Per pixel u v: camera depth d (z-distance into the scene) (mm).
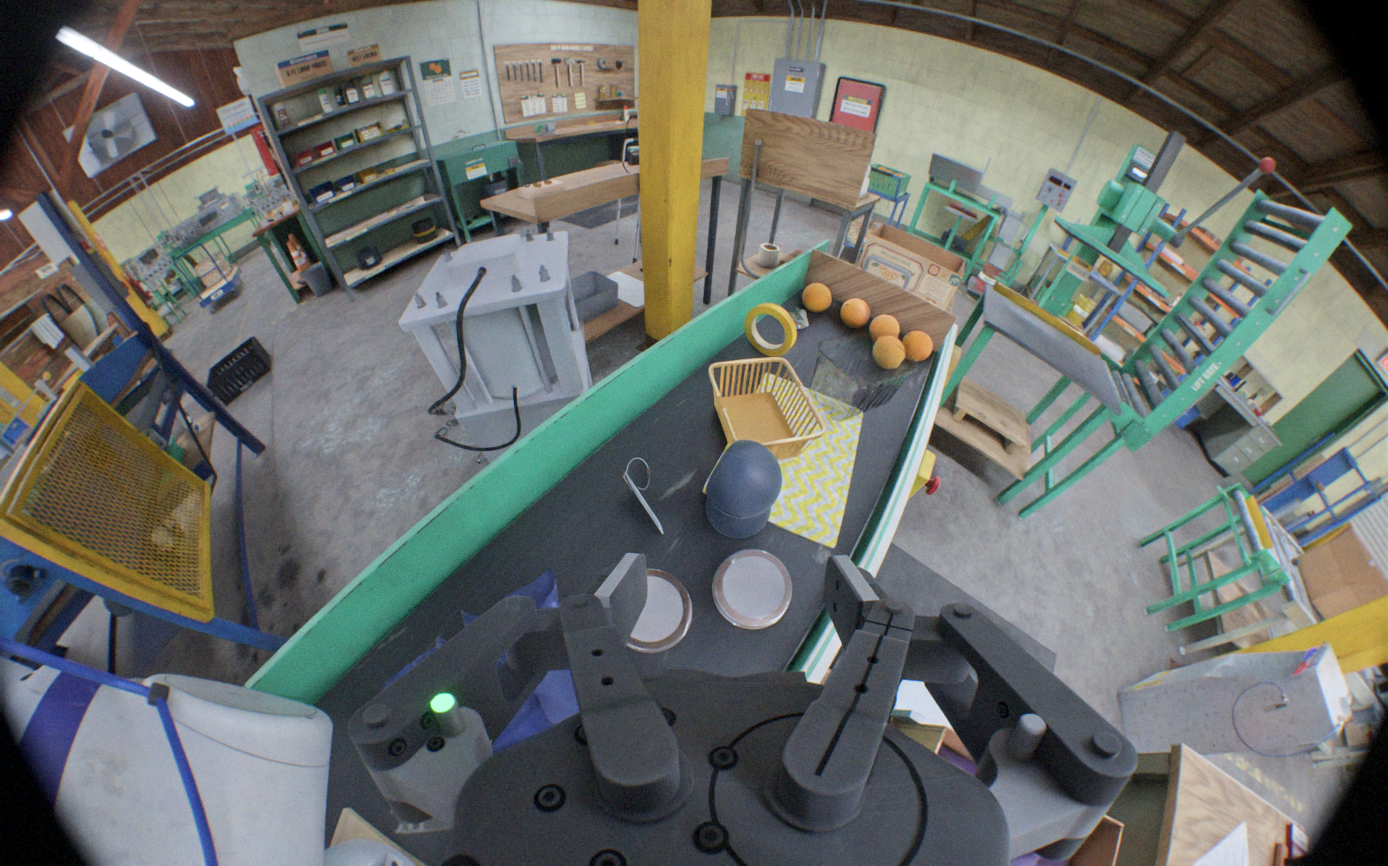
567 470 524
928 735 303
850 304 760
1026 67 1662
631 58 3245
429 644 333
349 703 262
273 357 1839
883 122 2949
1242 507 596
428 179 2538
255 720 94
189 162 2197
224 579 829
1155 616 934
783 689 57
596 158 3948
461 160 2383
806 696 55
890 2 1809
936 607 1104
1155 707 566
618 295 1865
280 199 3739
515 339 868
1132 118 1264
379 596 312
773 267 1820
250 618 655
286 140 1345
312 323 2132
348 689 272
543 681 302
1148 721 567
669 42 777
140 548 320
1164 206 1438
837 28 2465
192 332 2204
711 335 671
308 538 1063
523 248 919
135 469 383
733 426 575
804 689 57
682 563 436
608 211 3506
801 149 1158
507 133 2862
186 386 819
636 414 605
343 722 245
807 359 712
